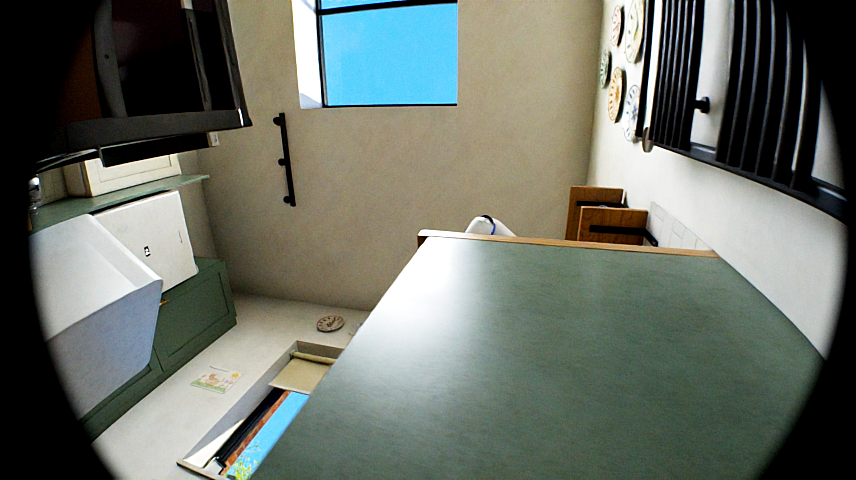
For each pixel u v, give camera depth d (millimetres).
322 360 2566
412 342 444
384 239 2839
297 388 2330
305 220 2956
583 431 312
